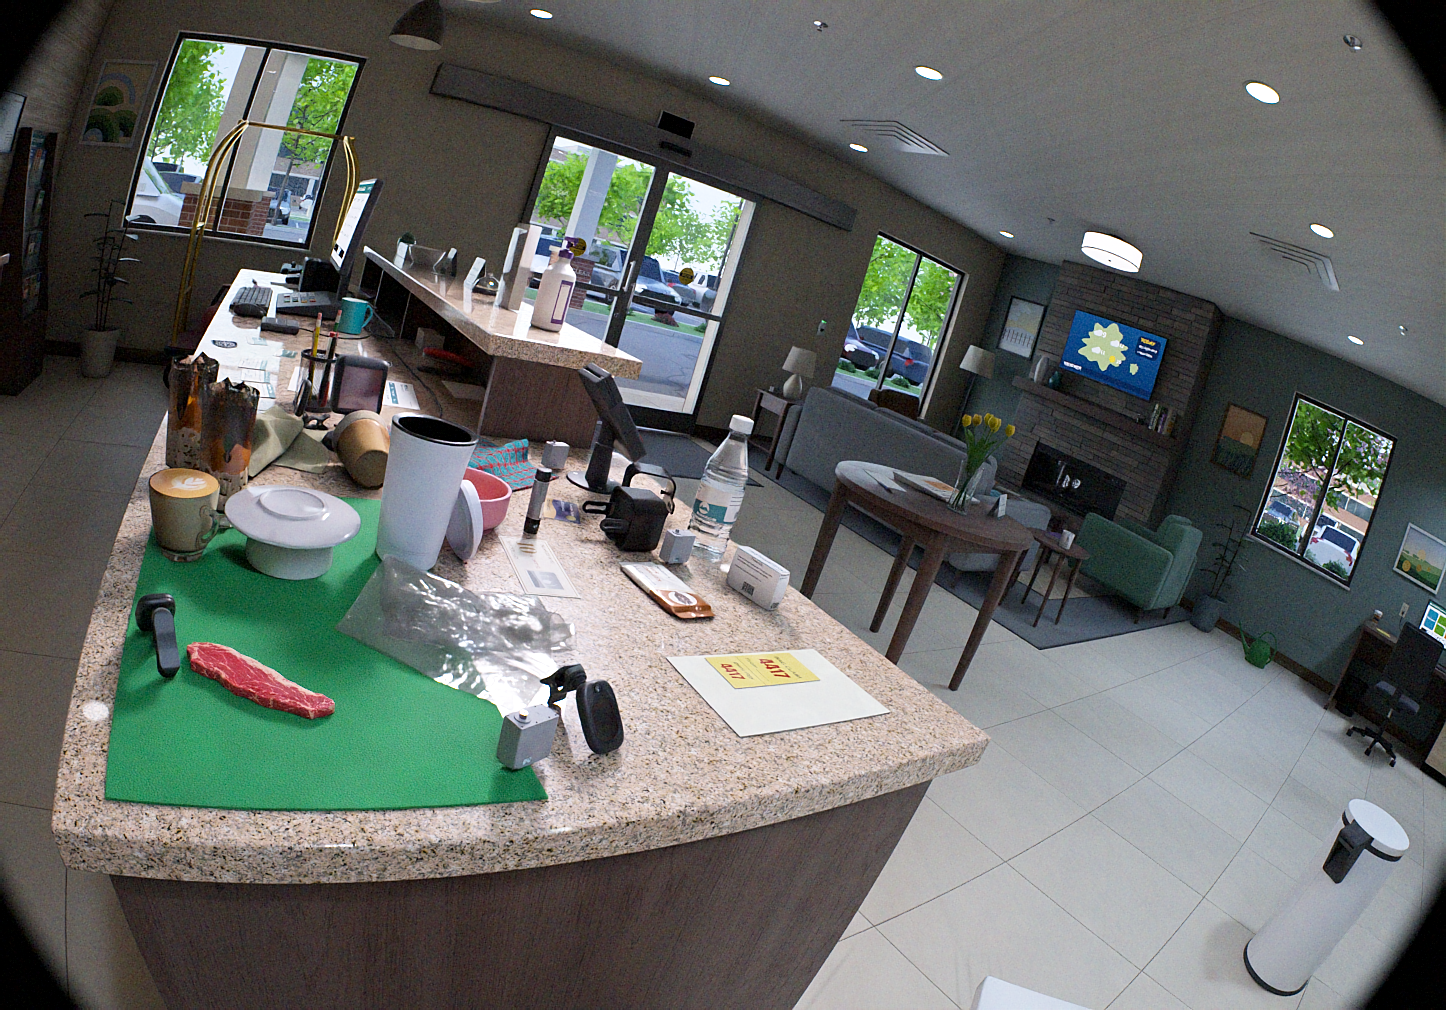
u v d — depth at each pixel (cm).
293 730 46.9
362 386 104.2
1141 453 618.0
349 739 48.7
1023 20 233.5
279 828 37.9
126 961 76.9
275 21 346.6
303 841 37.9
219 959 38.1
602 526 99.5
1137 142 305.8
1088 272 669.2
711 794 57.8
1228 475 575.5
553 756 56.4
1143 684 377.7
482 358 185.7
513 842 46.5
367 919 44.5
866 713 77.9
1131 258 494.2
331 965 44.1
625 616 84.5
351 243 194.4
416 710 55.3
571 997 61.5
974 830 210.1
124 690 41.0
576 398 144.0
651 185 544.2
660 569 98.1
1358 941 153.7
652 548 104.9
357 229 193.7
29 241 255.0
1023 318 775.8
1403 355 354.2
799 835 69.0
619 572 95.9
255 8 333.3
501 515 93.6
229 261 401.4
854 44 331.4
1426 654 316.0
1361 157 177.9
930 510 269.8
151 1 282.4
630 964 63.9
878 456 503.8
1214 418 589.8
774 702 75.1
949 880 183.5
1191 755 297.3
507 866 47.0
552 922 55.1
